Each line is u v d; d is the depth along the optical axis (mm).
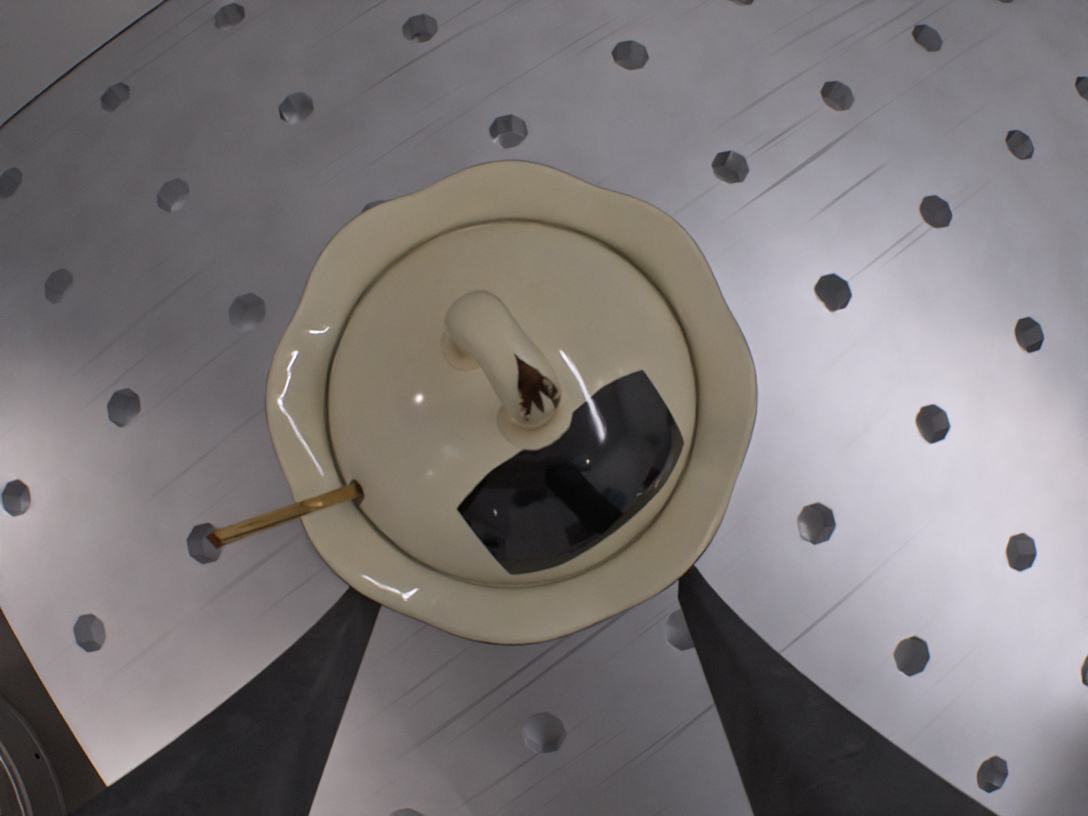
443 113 262
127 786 84
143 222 256
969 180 260
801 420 246
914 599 238
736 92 264
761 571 239
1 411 245
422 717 232
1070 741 230
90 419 245
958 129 263
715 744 231
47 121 262
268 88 263
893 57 267
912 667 242
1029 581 238
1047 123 265
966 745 230
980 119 264
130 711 231
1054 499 243
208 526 249
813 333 251
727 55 266
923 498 243
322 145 260
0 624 990
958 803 82
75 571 237
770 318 251
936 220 269
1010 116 265
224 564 238
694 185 258
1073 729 230
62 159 260
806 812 87
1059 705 232
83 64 266
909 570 239
